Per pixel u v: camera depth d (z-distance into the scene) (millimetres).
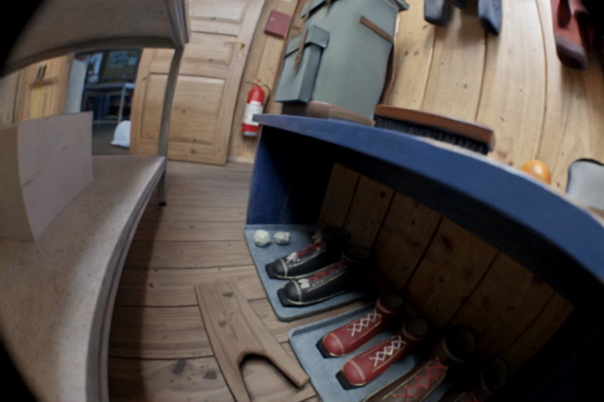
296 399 260
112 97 3237
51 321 60
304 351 367
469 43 318
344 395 277
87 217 224
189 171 1272
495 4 183
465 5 267
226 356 259
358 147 209
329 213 879
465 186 113
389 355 324
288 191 797
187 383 226
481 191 103
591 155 107
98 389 58
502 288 291
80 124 233
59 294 92
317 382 300
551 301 177
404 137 158
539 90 195
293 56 473
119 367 178
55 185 172
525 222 76
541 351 141
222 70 1253
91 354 77
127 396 137
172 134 1331
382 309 398
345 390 288
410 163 154
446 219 442
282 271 560
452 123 157
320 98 451
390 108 215
